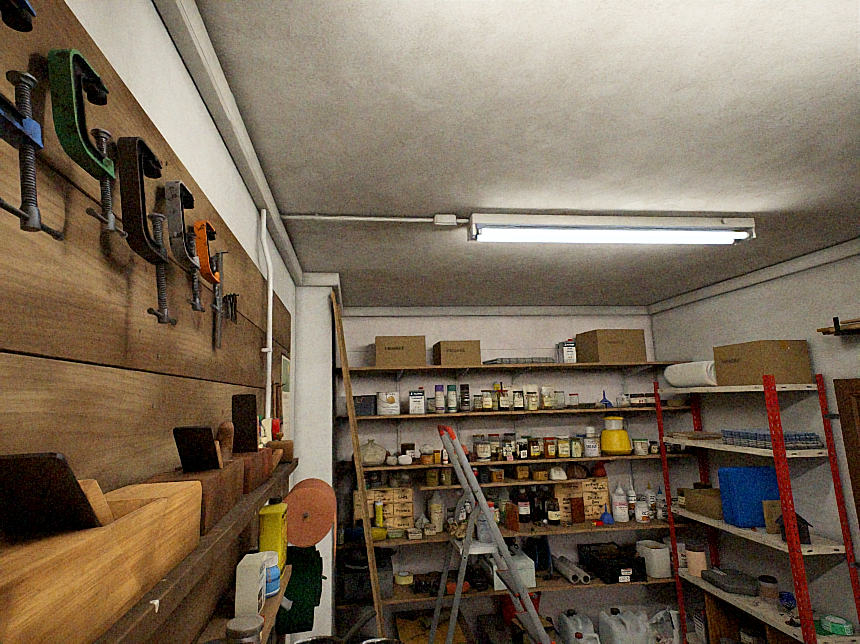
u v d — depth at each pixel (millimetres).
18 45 466
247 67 1097
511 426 3900
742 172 1703
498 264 2749
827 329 2495
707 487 3416
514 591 2645
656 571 3457
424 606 3611
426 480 3365
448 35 1017
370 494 3486
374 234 2194
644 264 2851
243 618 962
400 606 3589
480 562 3639
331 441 2704
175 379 841
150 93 811
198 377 965
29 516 330
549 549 3578
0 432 433
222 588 1141
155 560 421
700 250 2610
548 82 1177
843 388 2582
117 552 355
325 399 2734
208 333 1032
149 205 743
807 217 2173
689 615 3802
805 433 2701
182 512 485
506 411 3454
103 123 614
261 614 1062
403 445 3550
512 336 4014
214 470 666
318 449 2689
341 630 3513
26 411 466
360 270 2788
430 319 3941
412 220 1987
